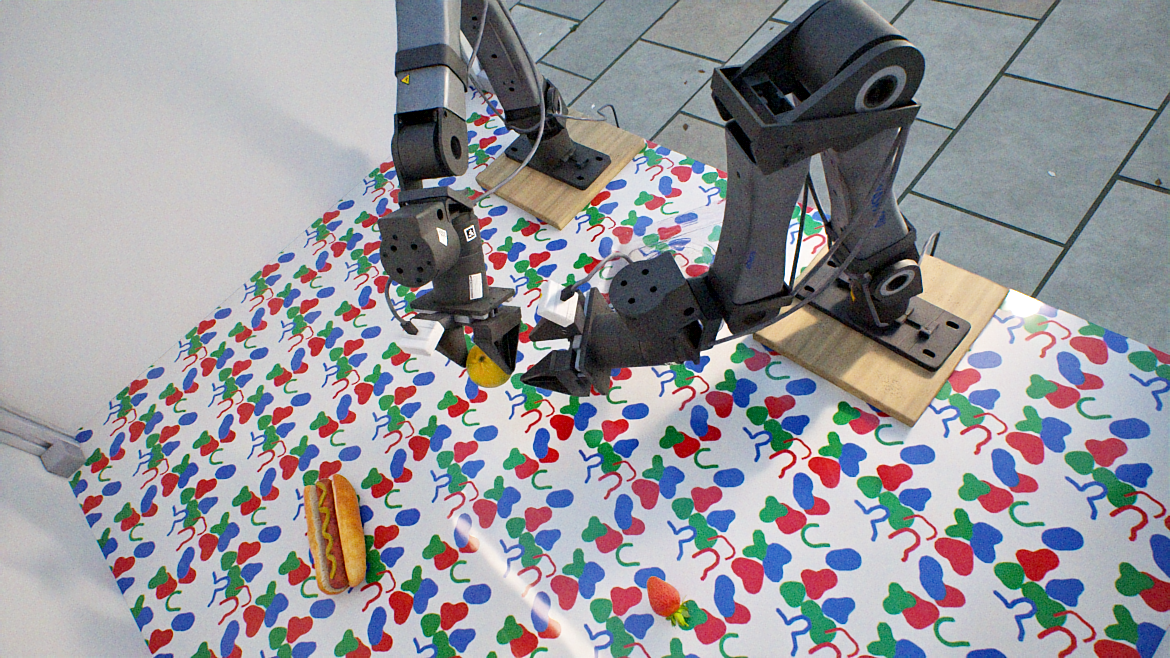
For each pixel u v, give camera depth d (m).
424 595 0.741
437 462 0.830
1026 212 1.814
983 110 2.043
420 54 0.635
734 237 0.569
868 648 0.602
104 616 0.784
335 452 0.880
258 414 0.953
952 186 1.924
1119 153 1.835
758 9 2.610
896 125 0.456
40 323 0.926
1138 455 0.627
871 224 0.509
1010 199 1.849
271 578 0.805
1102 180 1.804
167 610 0.820
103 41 0.822
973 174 1.927
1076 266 1.693
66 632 0.712
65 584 0.778
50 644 0.680
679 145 2.319
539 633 0.686
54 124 0.827
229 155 0.999
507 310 0.733
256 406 0.962
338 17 1.015
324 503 0.787
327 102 1.069
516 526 0.756
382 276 1.039
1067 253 1.718
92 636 0.739
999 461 0.656
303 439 0.906
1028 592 0.592
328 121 1.086
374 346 0.964
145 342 1.047
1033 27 2.171
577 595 0.696
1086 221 1.755
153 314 1.034
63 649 0.688
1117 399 0.658
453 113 0.647
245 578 0.814
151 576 0.853
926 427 0.693
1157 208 1.718
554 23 2.948
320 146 1.097
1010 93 2.050
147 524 0.900
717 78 0.469
